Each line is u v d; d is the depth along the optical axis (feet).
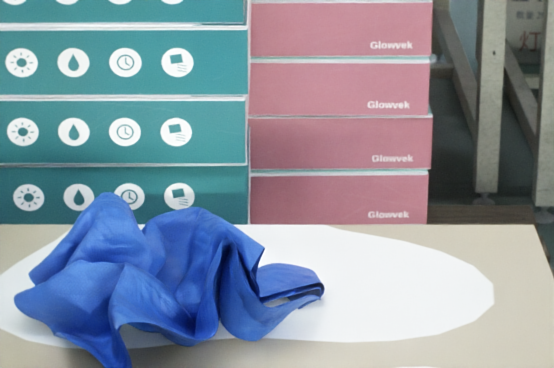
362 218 7.939
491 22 11.637
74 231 5.254
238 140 6.336
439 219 10.891
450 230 5.912
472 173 12.841
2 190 6.420
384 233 5.884
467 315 5.275
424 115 7.745
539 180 11.801
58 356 4.999
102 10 6.154
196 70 6.229
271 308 4.925
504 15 11.619
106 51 6.197
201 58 6.212
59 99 6.272
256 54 7.650
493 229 5.922
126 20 6.170
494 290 5.449
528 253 5.727
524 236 5.864
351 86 7.689
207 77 6.240
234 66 6.225
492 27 11.650
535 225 10.838
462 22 16.751
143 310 4.938
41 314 5.083
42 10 6.150
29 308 5.082
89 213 5.263
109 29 6.167
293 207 7.905
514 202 12.295
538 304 5.351
